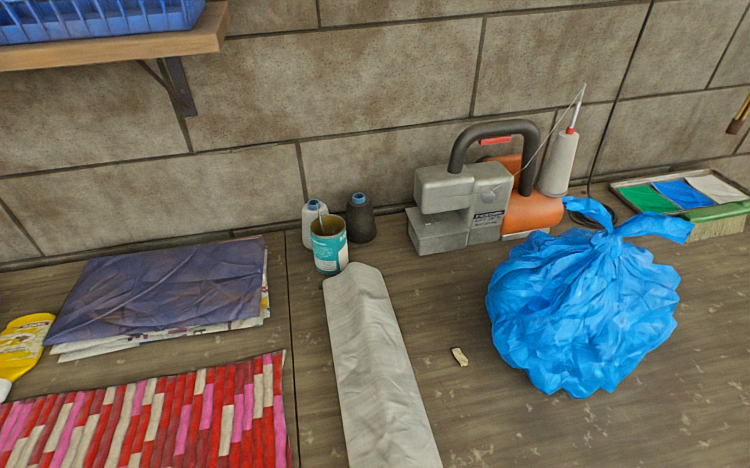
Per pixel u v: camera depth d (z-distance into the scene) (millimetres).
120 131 767
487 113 898
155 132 781
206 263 813
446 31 766
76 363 703
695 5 832
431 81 824
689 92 974
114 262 827
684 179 1065
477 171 813
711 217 856
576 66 867
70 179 808
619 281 552
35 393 661
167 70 715
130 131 771
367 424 549
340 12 711
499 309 640
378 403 552
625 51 867
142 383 659
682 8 830
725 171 1176
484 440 577
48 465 566
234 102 773
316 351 703
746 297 759
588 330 538
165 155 815
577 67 869
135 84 720
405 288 809
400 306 774
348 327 676
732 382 630
